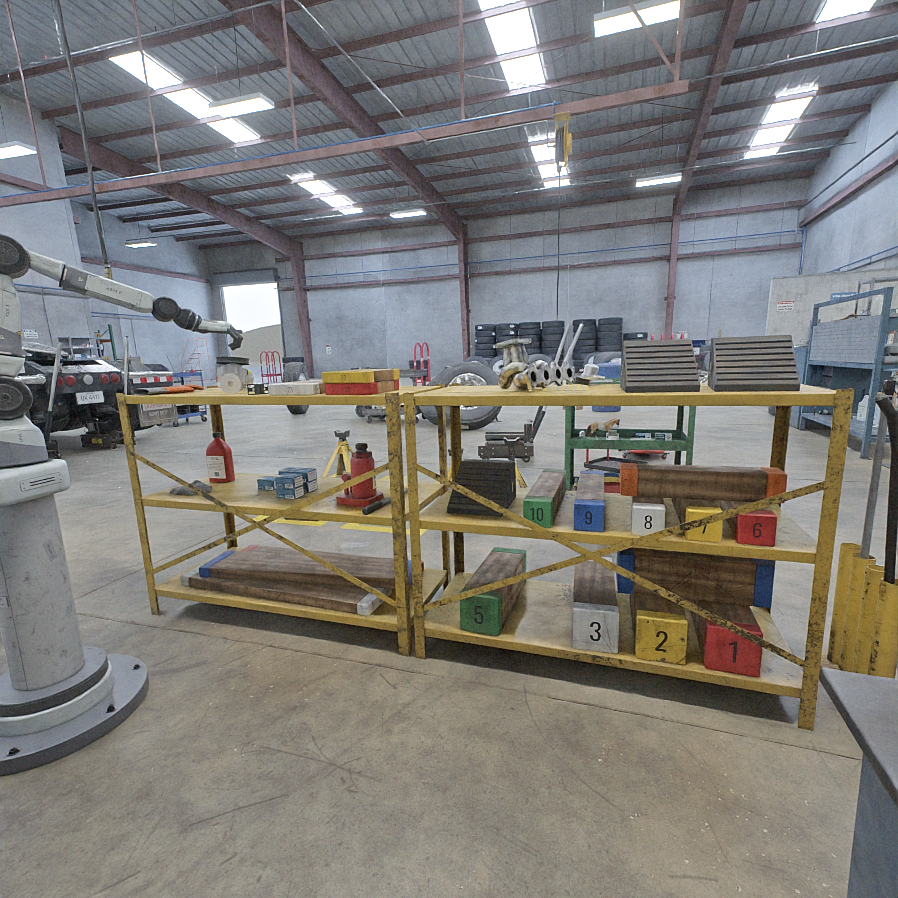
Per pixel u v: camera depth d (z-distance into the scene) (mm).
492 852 1119
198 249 28396
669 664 1554
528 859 1103
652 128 16124
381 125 15768
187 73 13361
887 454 4884
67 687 1511
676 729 1457
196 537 3152
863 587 1516
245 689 1687
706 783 1281
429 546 2878
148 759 1413
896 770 205
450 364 25701
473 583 1813
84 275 1494
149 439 7244
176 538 3147
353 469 1878
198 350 28578
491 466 1864
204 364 29009
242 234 25725
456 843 1141
